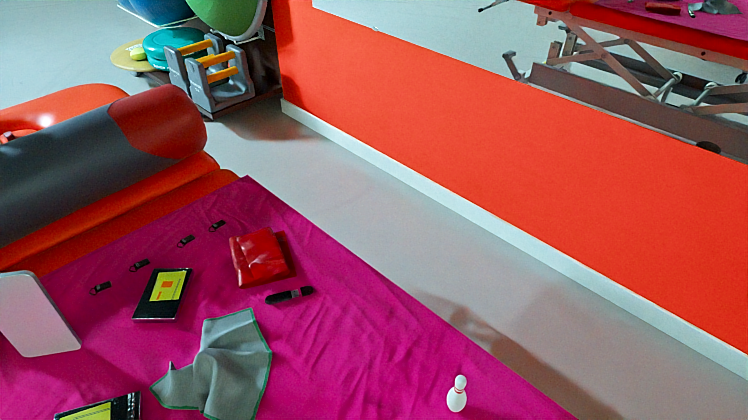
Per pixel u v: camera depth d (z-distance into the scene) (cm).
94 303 74.7
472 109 154.0
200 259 82.1
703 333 131.6
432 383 64.8
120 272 79.7
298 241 85.6
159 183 100.3
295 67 214.6
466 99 153.8
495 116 148.8
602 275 147.5
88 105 123.4
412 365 66.8
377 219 178.0
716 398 125.0
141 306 72.7
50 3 365.8
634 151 122.8
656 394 125.7
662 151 117.8
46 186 81.3
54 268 80.5
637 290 141.6
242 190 96.7
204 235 86.6
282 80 227.5
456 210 180.5
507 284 154.3
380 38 168.5
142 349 68.5
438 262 161.5
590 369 131.2
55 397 62.9
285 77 224.4
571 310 146.5
